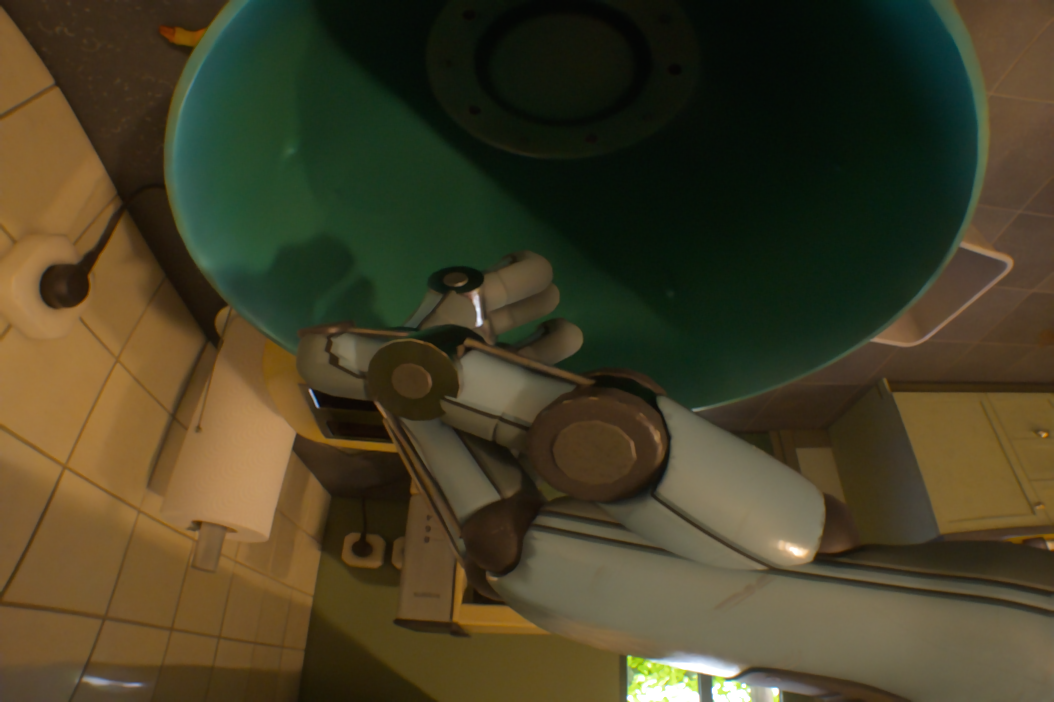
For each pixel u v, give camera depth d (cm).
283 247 27.2
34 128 33.3
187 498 43.8
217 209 21.7
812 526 8.7
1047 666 6.6
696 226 36.9
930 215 19.8
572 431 9.4
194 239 20.4
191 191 19.2
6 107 30.7
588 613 9.1
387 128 35.4
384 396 10.6
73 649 37.9
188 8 30.5
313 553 105.0
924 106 16.8
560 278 38.7
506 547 9.7
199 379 64.1
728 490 8.8
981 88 13.1
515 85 35.8
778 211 31.7
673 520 8.8
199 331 63.8
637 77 35.0
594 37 32.3
